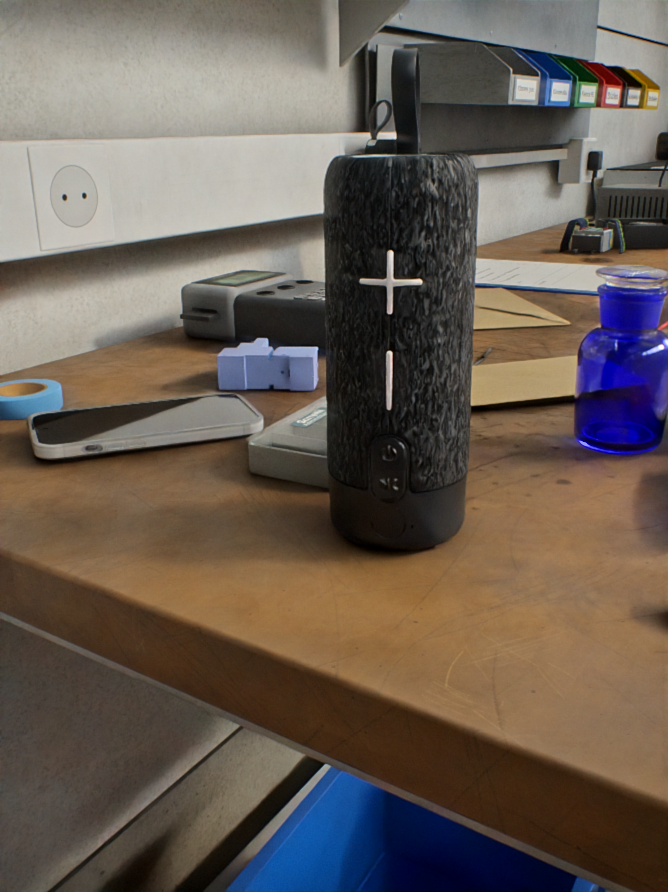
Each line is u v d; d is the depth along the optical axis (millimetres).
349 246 372
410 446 394
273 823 1186
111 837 1041
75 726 949
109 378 729
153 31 865
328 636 353
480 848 1035
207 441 578
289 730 350
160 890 1134
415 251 364
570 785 281
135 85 858
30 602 430
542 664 333
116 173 761
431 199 358
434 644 347
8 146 668
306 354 679
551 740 292
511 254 1402
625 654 338
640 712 305
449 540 434
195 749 1142
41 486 508
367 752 329
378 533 412
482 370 713
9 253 685
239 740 1226
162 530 450
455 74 1163
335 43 1121
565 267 1235
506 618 364
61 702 925
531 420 609
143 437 553
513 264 1269
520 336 853
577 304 1002
